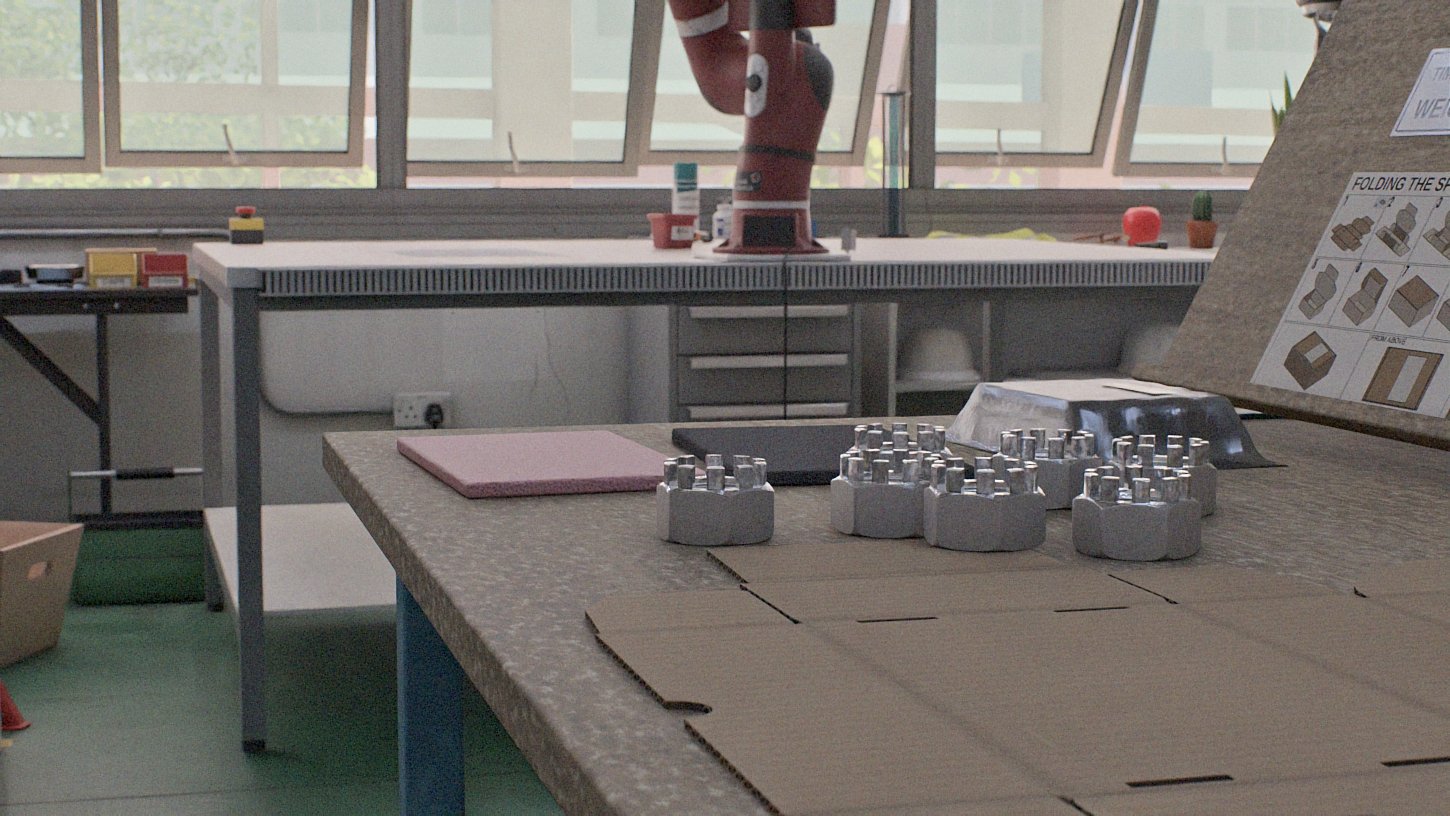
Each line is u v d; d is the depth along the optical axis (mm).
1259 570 878
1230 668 689
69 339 5555
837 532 972
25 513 5568
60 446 5575
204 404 4825
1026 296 3981
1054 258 4026
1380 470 1180
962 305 6122
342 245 4696
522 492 1077
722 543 934
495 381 5847
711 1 4012
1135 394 1231
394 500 1064
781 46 3889
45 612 4441
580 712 644
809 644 724
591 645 736
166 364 5623
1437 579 842
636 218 5897
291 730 3834
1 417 5530
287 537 4458
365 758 3652
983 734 608
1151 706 639
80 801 3388
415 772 1316
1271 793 548
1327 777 564
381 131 5755
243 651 3665
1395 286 1258
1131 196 6303
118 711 3962
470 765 3612
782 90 3892
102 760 3628
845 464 972
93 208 5567
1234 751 589
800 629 749
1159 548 898
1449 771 568
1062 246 4733
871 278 3859
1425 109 1320
